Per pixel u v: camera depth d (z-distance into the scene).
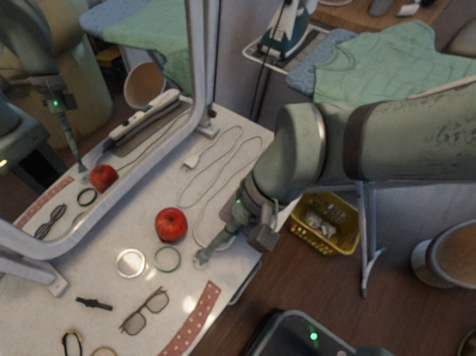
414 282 1.255
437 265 1.122
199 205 0.549
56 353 0.433
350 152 0.154
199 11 0.329
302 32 0.618
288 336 0.918
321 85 0.566
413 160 0.124
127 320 0.443
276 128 0.236
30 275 0.390
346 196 1.463
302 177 0.207
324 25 0.769
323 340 0.909
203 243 0.517
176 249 0.502
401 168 0.132
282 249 1.328
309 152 0.186
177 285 0.485
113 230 0.528
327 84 0.567
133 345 0.443
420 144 0.119
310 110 0.183
